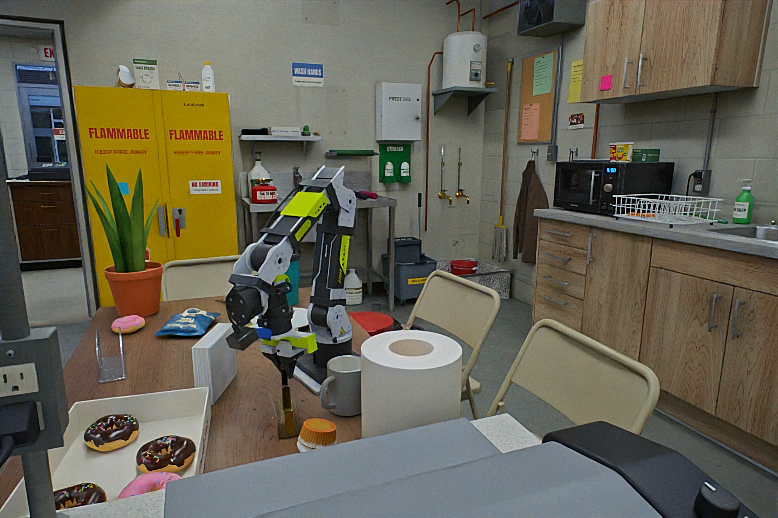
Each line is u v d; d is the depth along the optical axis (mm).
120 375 1141
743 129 2474
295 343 951
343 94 4070
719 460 2067
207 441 882
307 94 3967
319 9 3877
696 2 2313
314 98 3993
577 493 383
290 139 3772
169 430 917
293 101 3938
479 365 2967
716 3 2229
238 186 3912
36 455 490
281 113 3923
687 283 2187
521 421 2350
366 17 4018
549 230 2937
